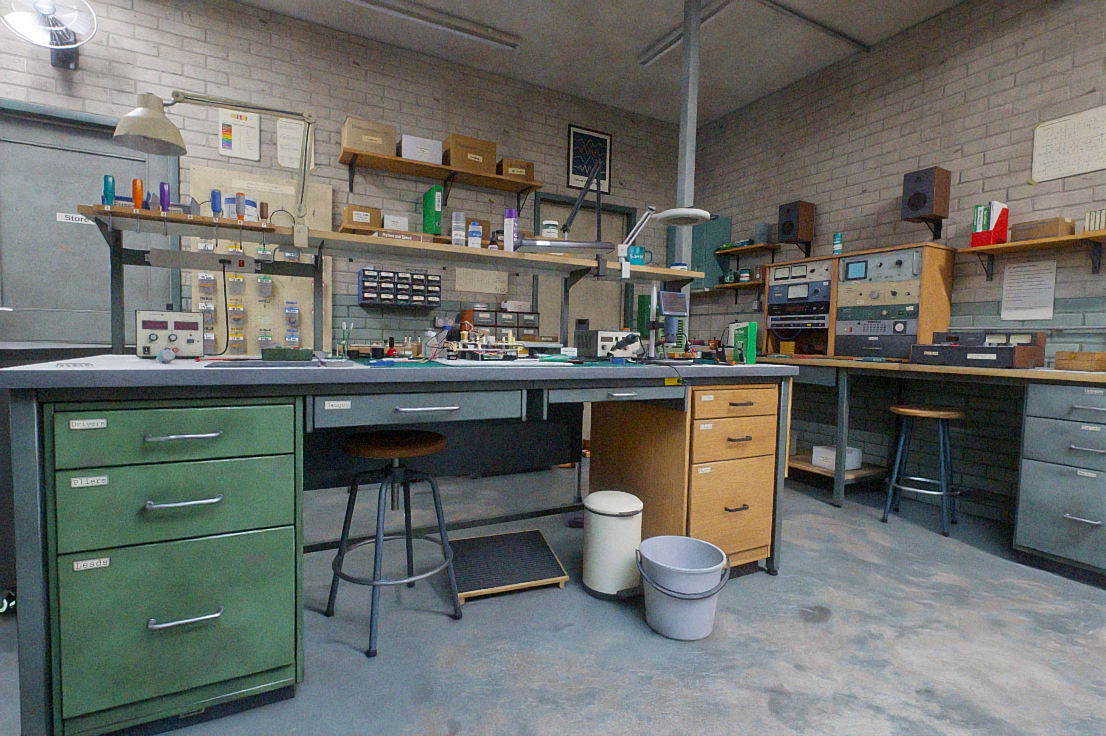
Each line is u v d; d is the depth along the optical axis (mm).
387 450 1539
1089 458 2073
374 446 1553
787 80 3885
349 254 1950
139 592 1124
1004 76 2807
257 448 1213
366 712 1291
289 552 1258
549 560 2037
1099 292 2487
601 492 1983
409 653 1535
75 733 1102
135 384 1077
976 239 2757
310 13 3212
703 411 1866
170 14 2978
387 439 1684
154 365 1207
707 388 1891
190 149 3059
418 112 3657
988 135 2868
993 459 2856
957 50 2996
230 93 3135
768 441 2037
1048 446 2182
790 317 3625
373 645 1514
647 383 1749
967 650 1619
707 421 1878
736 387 1960
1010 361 2323
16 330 2819
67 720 1094
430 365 1431
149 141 1605
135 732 1183
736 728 1267
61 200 2881
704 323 4744
